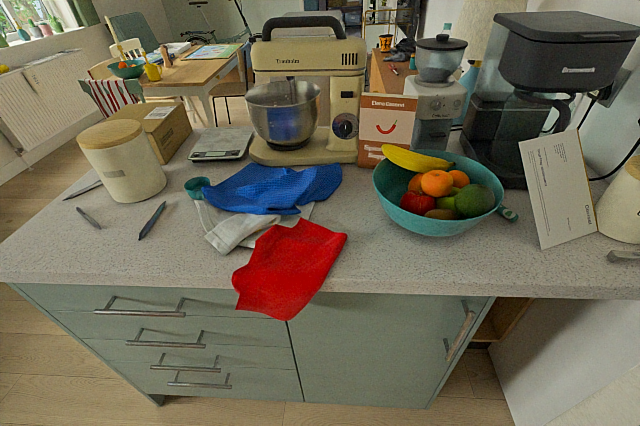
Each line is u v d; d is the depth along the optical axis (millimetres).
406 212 521
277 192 687
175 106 944
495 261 549
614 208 558
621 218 552
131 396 1226
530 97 611
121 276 569
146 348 832
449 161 674
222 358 844
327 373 867
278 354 803
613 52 514
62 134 3072
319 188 727
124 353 864
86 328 773
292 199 658
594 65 529
